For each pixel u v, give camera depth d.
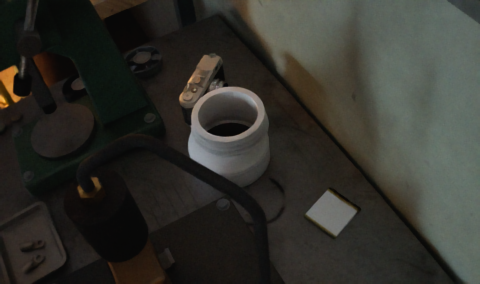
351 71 0.633
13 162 0.797
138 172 0.758
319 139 0.768
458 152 0.491
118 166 0.770
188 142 0.731
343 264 0.625
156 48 0.932
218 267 0.625
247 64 0.901
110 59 0.687
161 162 0.767
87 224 0.391
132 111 0.785
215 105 0.733
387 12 0.500
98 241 0.418
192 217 0.679
